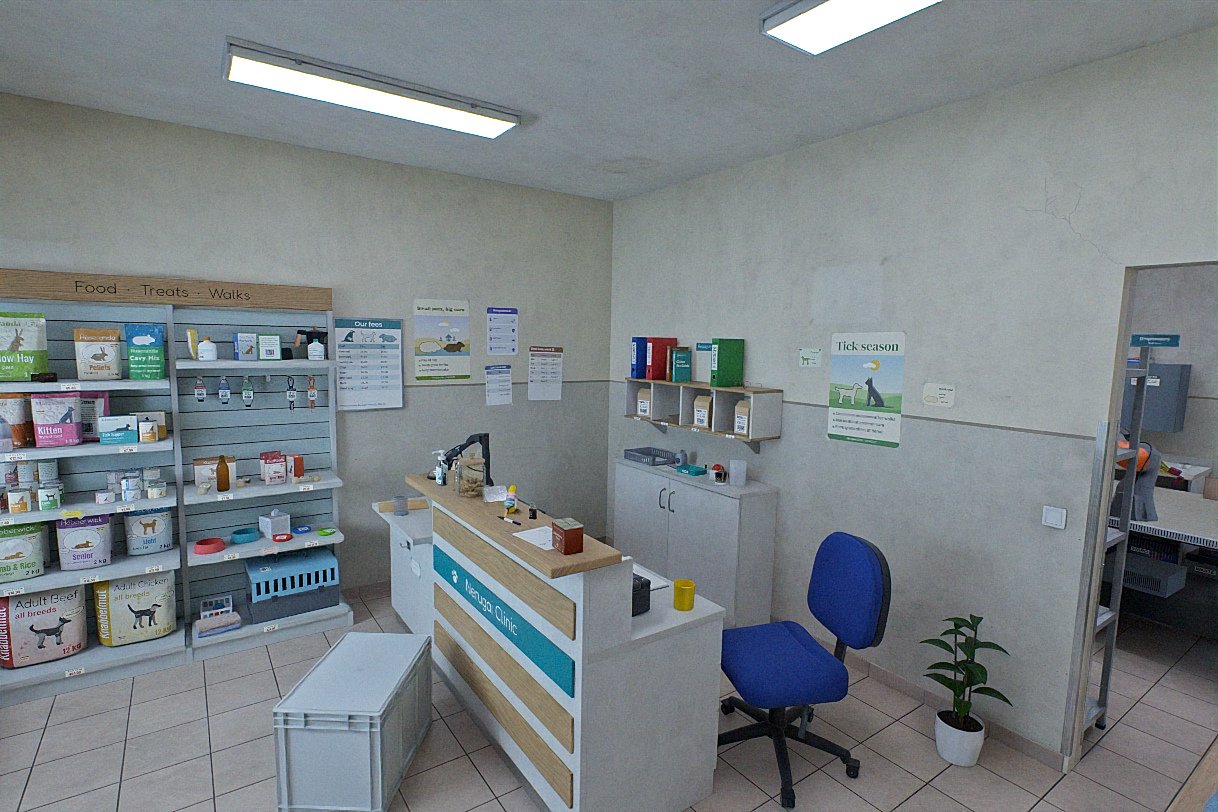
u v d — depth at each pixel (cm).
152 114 319.1
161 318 335.7
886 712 297.5
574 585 198.6
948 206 284.9
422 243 414.9
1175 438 482.5
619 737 210.0
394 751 237.8
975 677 266.3
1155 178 224.7
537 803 232.9
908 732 282.5
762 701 235.1
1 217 297.4
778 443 373.0
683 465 415.9
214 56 249.9
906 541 309.4
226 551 339.8
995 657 277.6
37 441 293.8
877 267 315.1
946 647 269.9
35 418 292.5
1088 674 259.1
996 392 272.0
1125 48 227.2
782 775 239.0
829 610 263.8
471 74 261.9
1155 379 469.2
